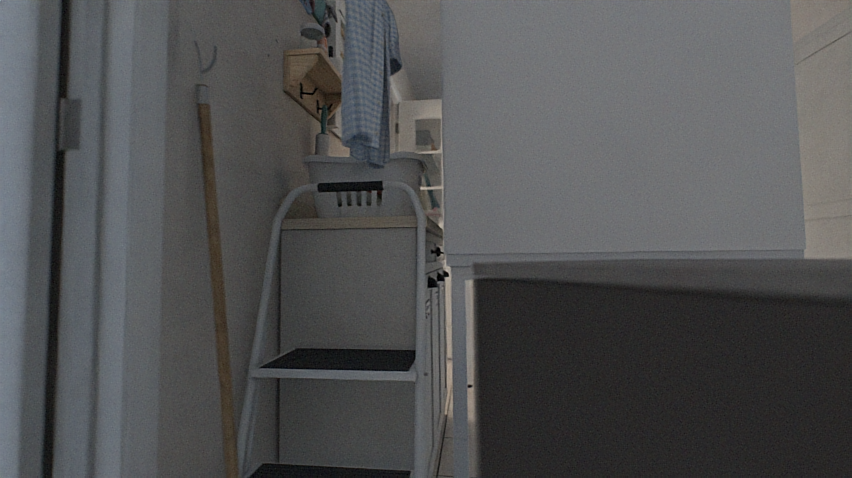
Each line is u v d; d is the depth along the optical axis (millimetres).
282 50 1227
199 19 852
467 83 980
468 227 961
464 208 964
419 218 1018
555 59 958
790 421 263
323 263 1148
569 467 417
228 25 954
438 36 2992
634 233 914
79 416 643
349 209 1191
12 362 623
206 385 852
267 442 1095
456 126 978
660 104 923
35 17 653
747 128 898
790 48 896
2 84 652
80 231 661
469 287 2391
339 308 1135
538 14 968
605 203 926
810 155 2387
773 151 889
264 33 1121
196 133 836
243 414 914
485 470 536
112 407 649
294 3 1318
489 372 532
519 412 482
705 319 308
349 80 781
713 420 302
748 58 906
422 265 978
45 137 660
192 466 805
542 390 451
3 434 618
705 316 308
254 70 1065
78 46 694
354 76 773
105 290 662
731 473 292
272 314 1136
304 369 919
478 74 978
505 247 948
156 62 715
